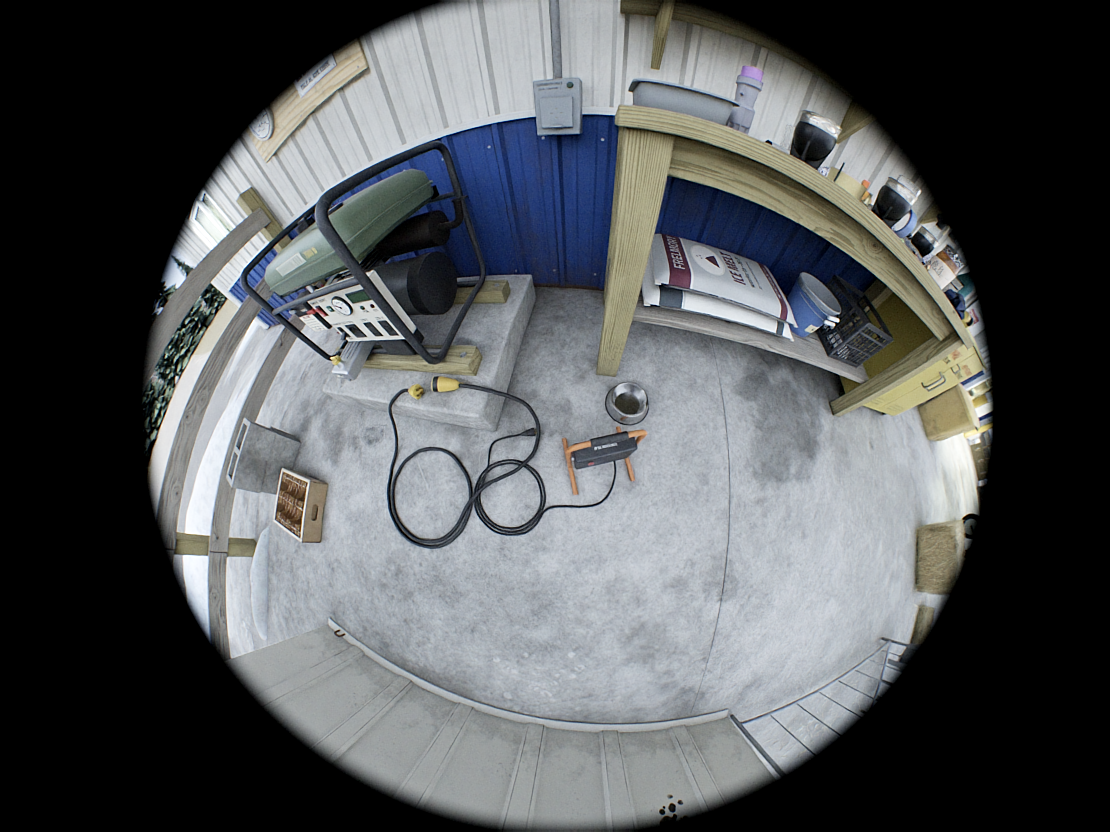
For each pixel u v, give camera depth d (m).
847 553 0.549
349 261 0.299
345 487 0.811
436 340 0.896
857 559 0.515
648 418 0.913
